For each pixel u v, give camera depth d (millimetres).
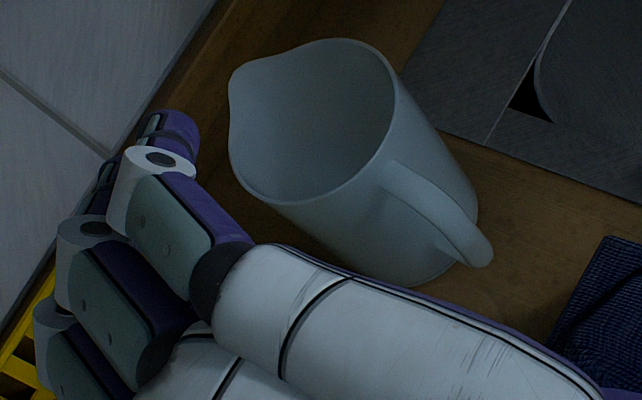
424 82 659
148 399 201
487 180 615
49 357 245
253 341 191
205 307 198
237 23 677
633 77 712
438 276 603
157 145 234
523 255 587
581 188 588
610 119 707
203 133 686
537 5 647
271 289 190
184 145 244
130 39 641
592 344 485
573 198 588
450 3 676
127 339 212
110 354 220
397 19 691
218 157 701
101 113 643
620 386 472
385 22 694
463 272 598
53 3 596
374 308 186
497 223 601
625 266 506
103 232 240
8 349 599
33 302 604
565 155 598
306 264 194
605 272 509
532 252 585
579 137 599
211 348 198
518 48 640
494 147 620
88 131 640
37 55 600
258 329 190
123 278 224
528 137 613
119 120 654
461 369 178
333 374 185
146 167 221
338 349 184
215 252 200
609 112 704
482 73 644
